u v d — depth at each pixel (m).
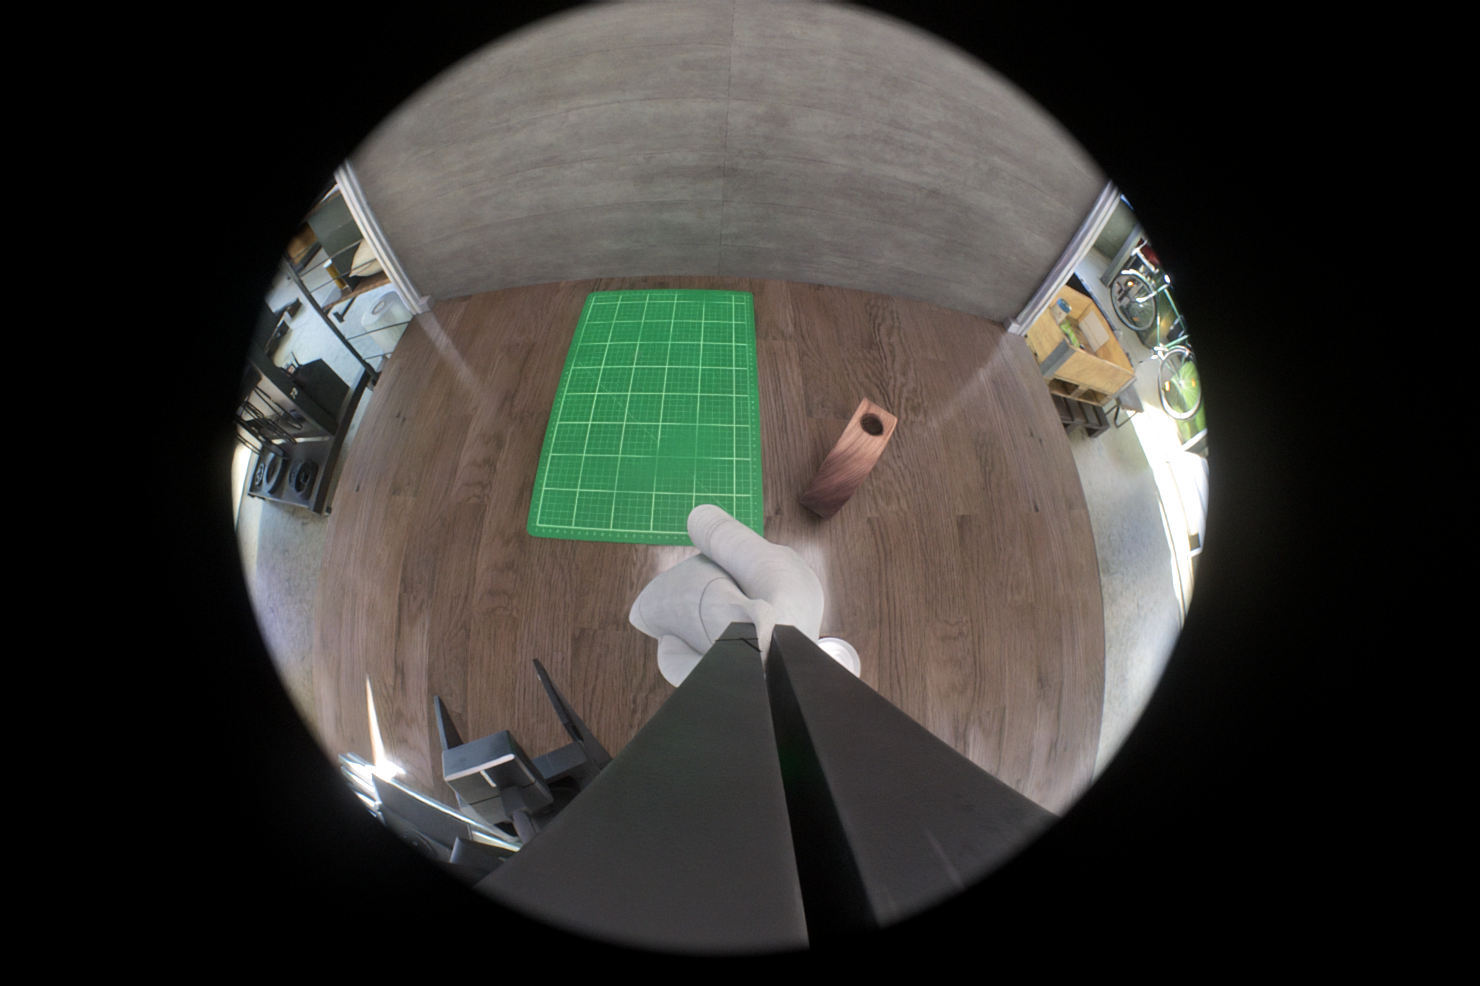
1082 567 0.437
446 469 0.471
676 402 0.523
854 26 0.200
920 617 0.414
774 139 0.394
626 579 0.425
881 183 0.439
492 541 0.433
